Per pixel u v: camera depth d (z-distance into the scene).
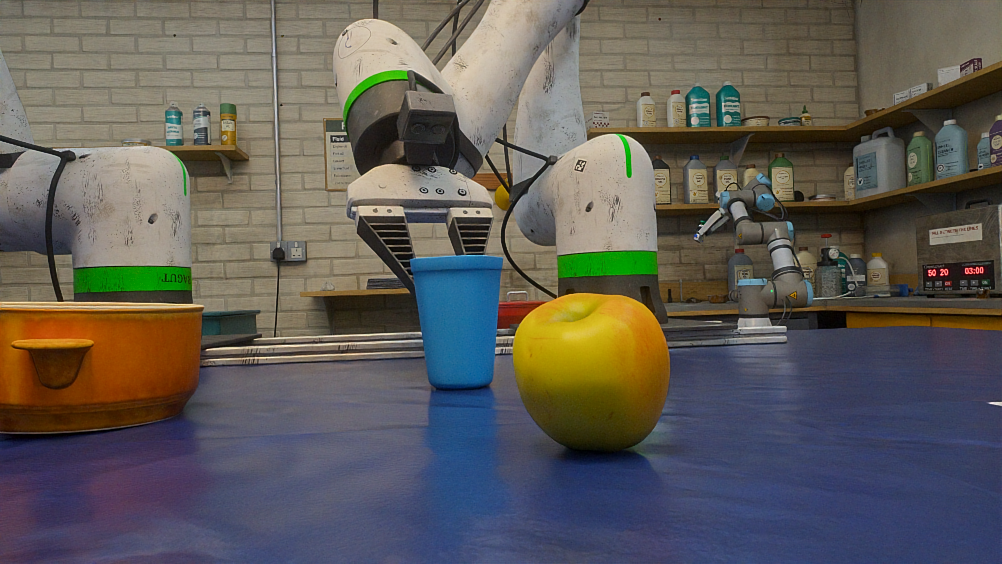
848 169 2.987
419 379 0.569
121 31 2.805
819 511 0.201
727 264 3.060
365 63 0.662
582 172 0.847
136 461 0.299
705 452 0.279
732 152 3.062
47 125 2.768
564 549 0.178
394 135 0.623
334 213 2.880
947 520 0.190
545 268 2.973
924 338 0.805
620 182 0.836
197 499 0.237
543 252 2.974
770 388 0.450
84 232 0.795
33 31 2.768
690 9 3.065
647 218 0.853
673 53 3.052
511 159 2.964
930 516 0.194
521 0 0.825
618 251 0.840
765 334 0.811
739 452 0.277
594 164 0.840
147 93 2.810
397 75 0.644
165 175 0.827
